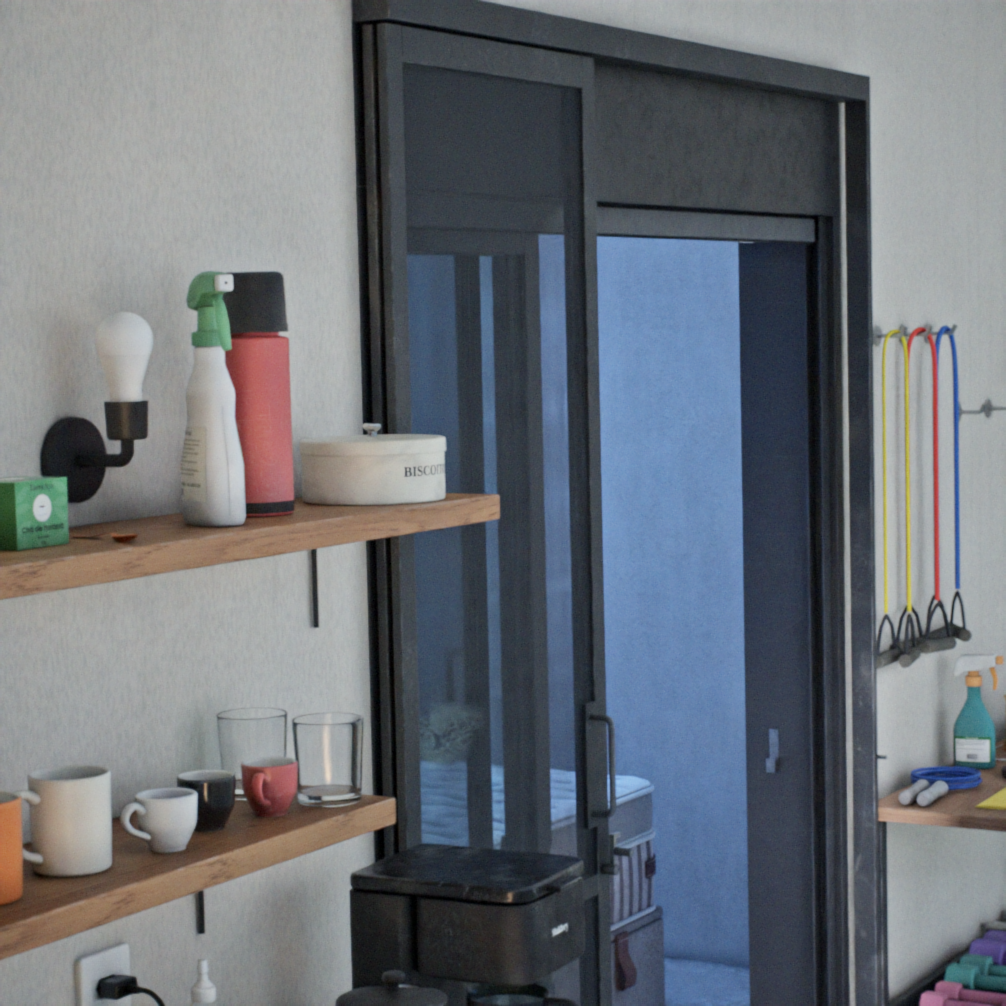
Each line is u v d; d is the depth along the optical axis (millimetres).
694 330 6674
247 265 2788
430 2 3010
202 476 2475
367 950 2741
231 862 2417
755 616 4386
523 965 2663
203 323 2491
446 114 3077
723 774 6734
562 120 3335
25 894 2253
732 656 6691
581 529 3400
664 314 6718
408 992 2528
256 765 2614
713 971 6701
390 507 2690
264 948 2842
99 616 2575
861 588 4308
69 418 2514
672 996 6465
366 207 2989
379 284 2977
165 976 2683
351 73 2962
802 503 4321
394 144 2960
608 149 3527
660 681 6813
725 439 6651
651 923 5894
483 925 2670
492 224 3176
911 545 4611
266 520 2551
